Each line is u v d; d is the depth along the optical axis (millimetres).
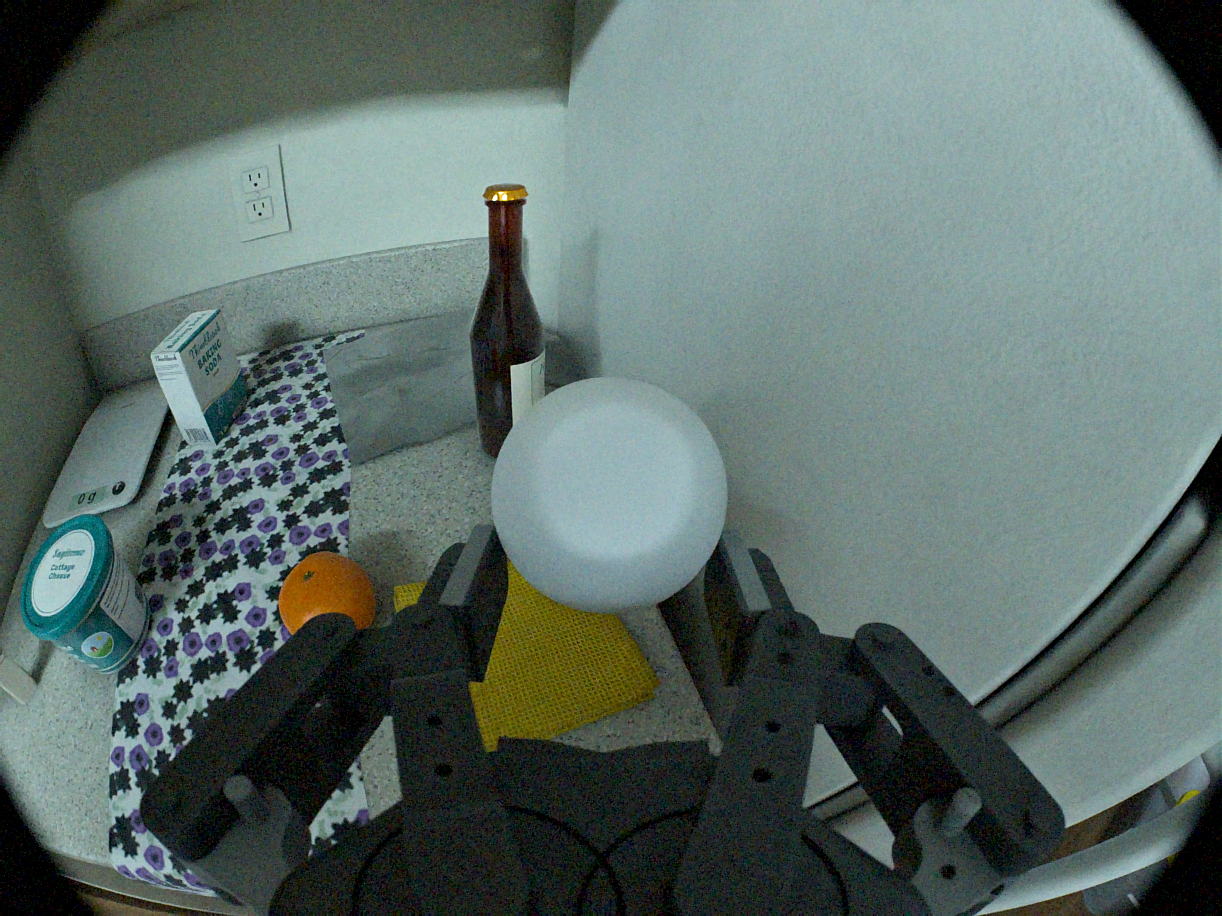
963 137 120
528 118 524
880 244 173
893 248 167
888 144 152
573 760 66
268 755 60
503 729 276
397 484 423
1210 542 69
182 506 371
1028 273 115
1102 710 97
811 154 193
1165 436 79
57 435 386
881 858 201
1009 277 123
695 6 231
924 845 51
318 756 72
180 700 247
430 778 54
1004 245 121
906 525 189
